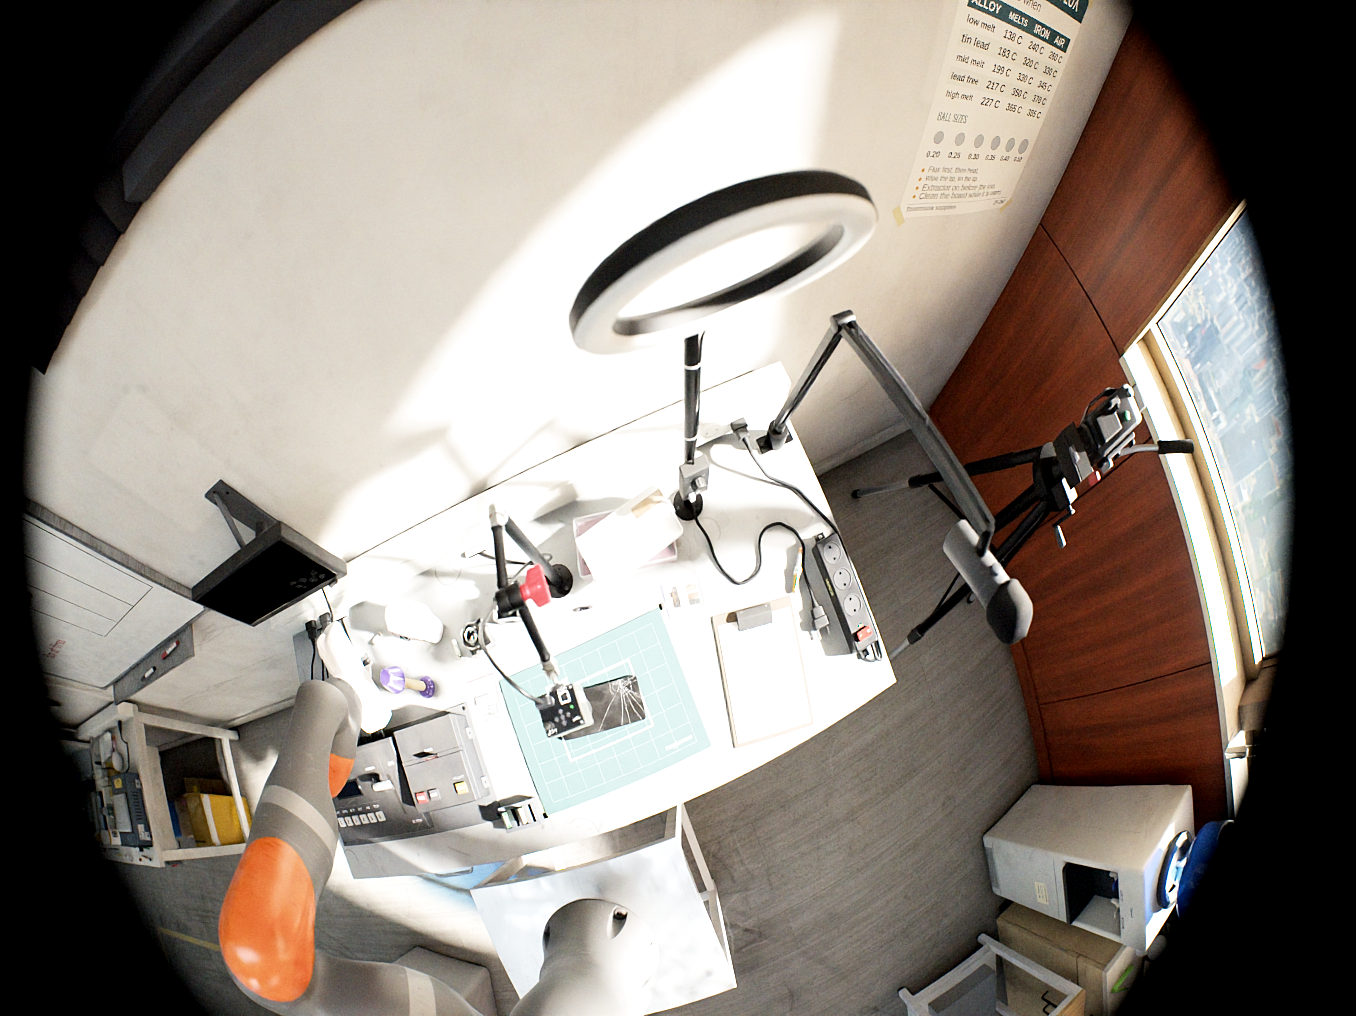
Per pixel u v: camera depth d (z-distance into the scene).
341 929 1.249
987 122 0.554
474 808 0.821
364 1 0.207
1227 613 0.468
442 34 0.280
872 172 0.633
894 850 1.356
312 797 0.451
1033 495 0.811
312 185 0.327
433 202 0.435
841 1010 1.125
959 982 0.968
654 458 1.000
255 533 0.647
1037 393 1.141
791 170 0.252
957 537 0.480
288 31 0.168
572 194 0.514
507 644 0.930
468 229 0.489
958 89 0.488
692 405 0.668
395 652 0.928
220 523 0.601
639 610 0.941
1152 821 0.513
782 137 0.538
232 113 0.200
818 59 0.434
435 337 0.598
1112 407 0.490
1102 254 0.688
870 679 0.872
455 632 0.939
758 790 1.485
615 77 0.401
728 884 1.379
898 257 0.856
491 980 1.237
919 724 1.503
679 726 0.868
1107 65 0.378
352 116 0.297
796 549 0.962
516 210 0.499
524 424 0.853
